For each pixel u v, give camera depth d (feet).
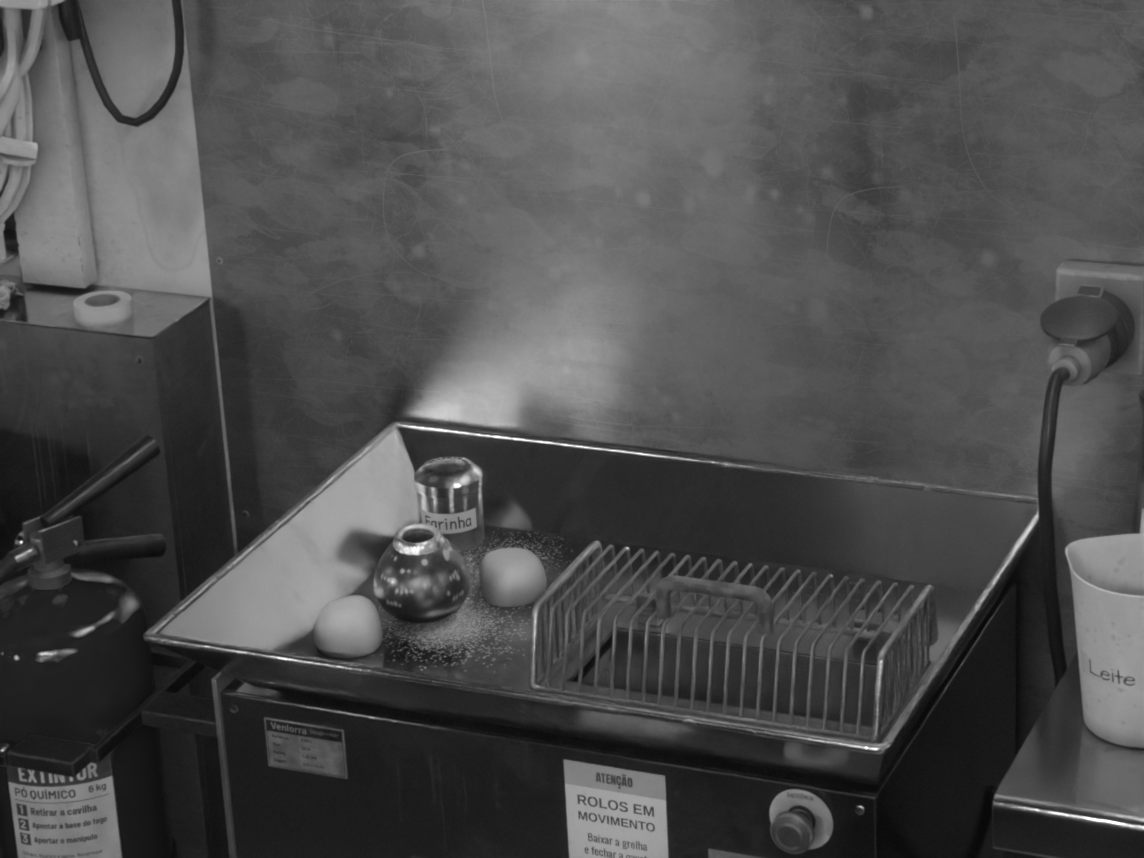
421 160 10.677
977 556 10.199
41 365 11.120
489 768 9.564
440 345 10.927
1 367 11.194
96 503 11.256
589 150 10.407
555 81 10.360
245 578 10.060
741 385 10.515
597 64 10.276
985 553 10.194
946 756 9.739
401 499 10.843
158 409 10.990
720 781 9.247
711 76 10.132
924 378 10.235
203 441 11.292
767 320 10.384
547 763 9.471
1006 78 9.746
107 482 10.107
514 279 10.709
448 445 10.981
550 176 10.502
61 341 11.046
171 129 11.040
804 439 10.496
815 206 10.161
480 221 10.675
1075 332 9.471
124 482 11.170
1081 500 10.175
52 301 11.249
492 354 10.857
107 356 10.991
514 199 10.590
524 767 9.511
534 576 10.200
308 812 9.910
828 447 10.470
